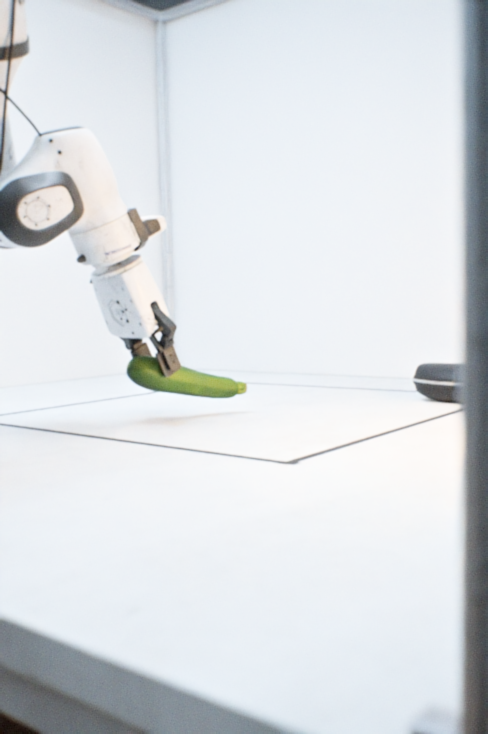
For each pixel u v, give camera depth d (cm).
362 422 109.1
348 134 173.0
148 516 62.9
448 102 158.0
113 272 104.8
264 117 186.7
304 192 181.4
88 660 38.7
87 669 38.8
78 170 98.8
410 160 164.3
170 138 206.1
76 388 165.2
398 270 168.2
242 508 64.6
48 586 47.4
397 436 97.1
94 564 51.3
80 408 131.9
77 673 39.3
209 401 137.2
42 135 98.1
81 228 101.9
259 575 48.5
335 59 173.4
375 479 73.9
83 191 99.6
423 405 125.1
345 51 171.7
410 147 164.1
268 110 185.8
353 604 43.4
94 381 180.0
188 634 40.0
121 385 169.2
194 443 95.7
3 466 84.3
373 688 33.9
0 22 89.7
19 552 54.2
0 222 95.3
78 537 57.5
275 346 190.3
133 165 199.2
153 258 206.1
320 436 98.5
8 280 170.9
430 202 162.3
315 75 176.9
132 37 197.3
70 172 98.5
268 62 184.7
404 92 163.8
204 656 37.4
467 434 25.4
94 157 99.8
